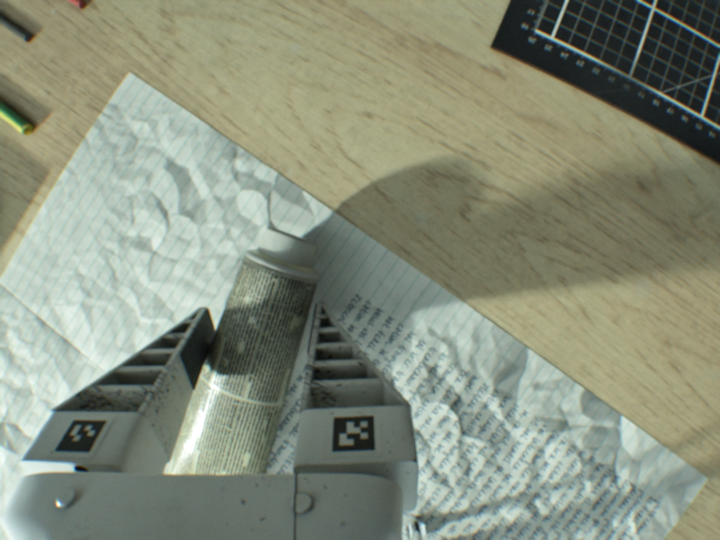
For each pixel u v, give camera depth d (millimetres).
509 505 224
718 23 217
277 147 225
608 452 222
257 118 225
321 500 108
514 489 223
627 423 222
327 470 127
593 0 219
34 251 228
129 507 106
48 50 227
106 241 227
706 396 221
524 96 222
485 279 223
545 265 223
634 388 222
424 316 224
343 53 224
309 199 225
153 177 226
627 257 222
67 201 227
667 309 222
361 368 166
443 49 223
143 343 227
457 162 223
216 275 226
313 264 225
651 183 221
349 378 169
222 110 225
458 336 224
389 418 139
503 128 223
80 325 227
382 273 224
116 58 226
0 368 229
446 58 223
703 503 222
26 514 104
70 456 127
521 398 223
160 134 226
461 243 223
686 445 222
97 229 227
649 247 222
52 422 140
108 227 227
